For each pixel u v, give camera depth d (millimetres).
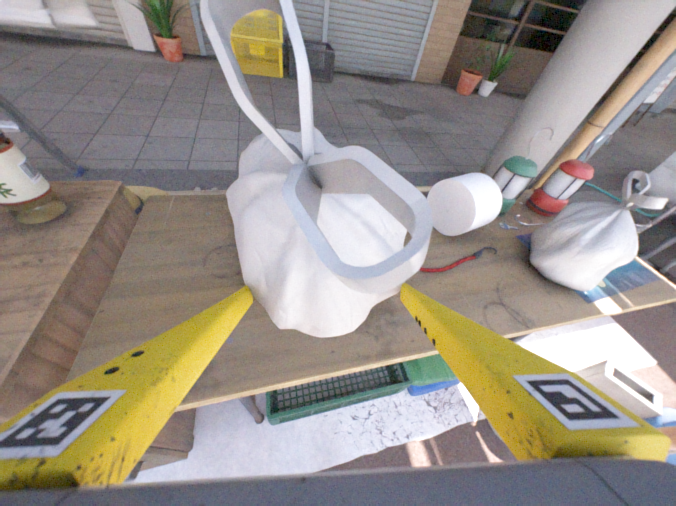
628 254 442
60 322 346
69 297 364
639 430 57
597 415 60
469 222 526
